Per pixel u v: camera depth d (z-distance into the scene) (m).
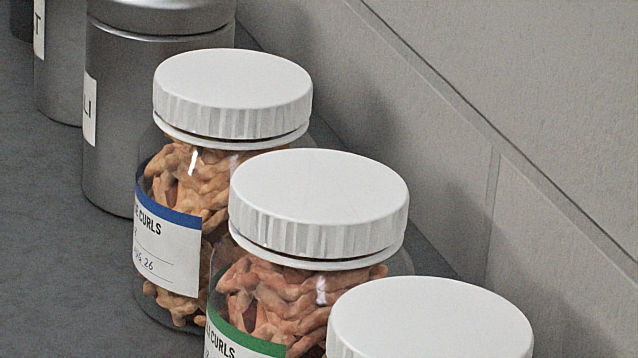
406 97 0.950
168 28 0.885
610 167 0.757
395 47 0.958
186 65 0.824
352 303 0.640
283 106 0.795
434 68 0.914
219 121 0.790
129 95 0.901
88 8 0.906
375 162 0.746
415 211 0.951
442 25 0.901
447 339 0.623
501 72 0.844
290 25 1.107
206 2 0.888
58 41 1.009
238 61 0.833
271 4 1.136
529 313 0.838
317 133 1.045
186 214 0.804
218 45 0.904
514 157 0.839
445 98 0.905
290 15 1.105
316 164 0.740
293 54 1.106
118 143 0.914
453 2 0.887
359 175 0.734
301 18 1.088
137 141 0.910
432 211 0.931
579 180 0.783
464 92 0.883
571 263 0.796
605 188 0.762
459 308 0.643
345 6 1.020
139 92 0.899
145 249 0.828
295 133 0.811
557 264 0.808
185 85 0.803
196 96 0.793
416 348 0.616
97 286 0.868
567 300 0.802
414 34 0.934
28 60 1.110
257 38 1.167
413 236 0.938
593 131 0.768
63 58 1.011
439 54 0.907
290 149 0.751
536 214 0.823
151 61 0.891
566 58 0.785
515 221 0.843
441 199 0.919
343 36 1.026
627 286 0.752
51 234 0.911
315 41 1.069
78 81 1.014
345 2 1.019
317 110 1.075
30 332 0.826
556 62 0.793
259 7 1.158
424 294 0.650
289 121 0.800
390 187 0.726
